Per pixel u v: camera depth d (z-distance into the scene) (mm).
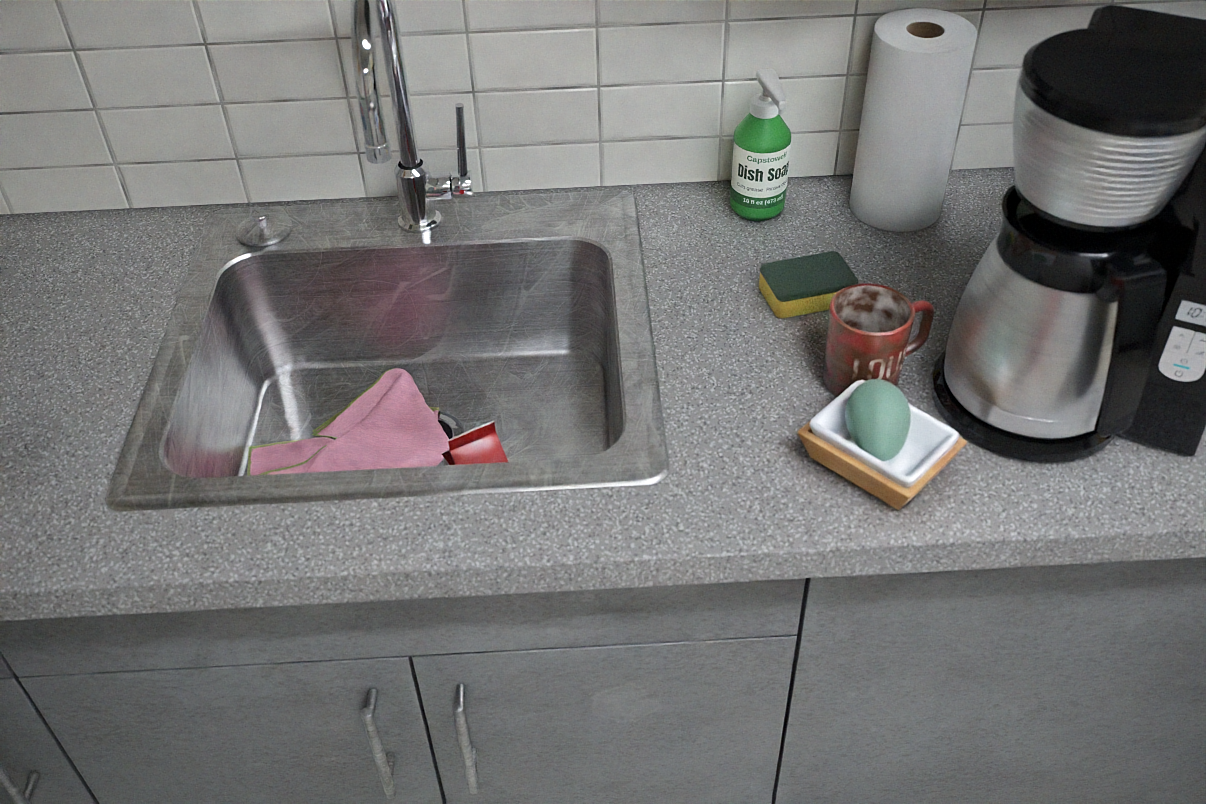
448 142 1421
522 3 1305
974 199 1431
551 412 1415
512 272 1417
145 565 1034
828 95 1401
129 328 1285
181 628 1127
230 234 1412
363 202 1455
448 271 1412
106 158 1414
